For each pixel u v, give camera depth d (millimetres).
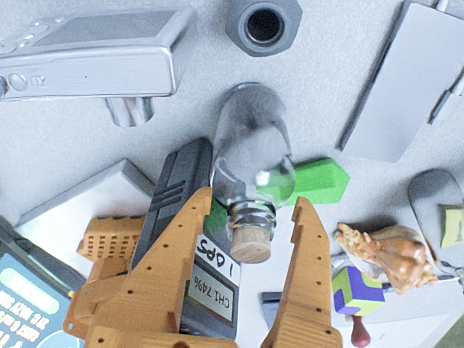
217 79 169
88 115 190
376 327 452
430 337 513
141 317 77
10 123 197
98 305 224
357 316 356
